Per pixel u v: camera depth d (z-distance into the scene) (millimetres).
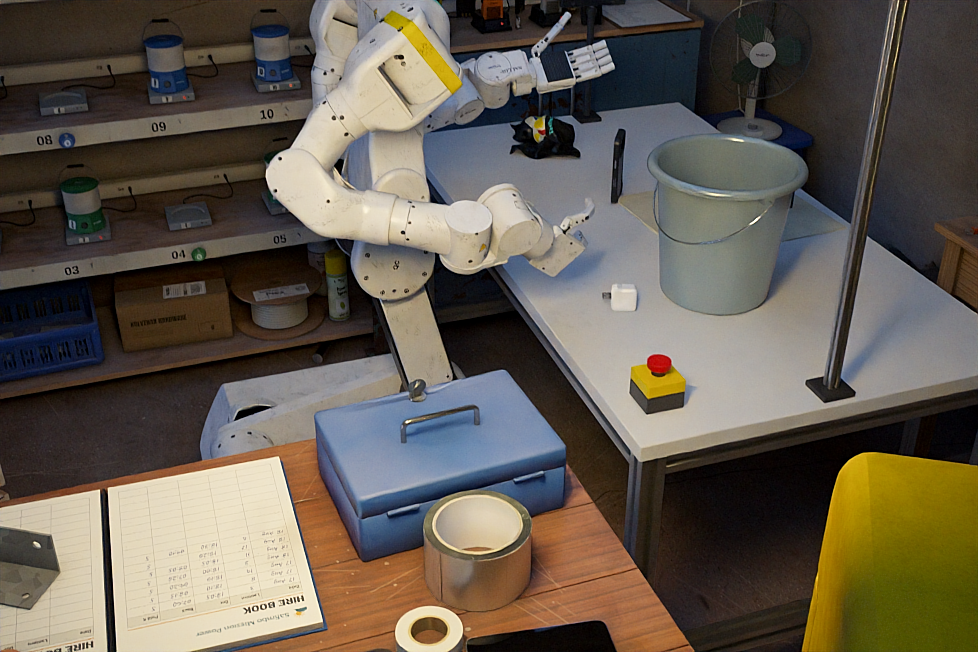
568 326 2123
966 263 2340
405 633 1161
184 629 1176
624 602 1226
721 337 2091
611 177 2716
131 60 3083
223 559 1266
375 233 1848
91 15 3032
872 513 757
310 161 1815
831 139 3578
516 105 3125
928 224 3219
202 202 3175
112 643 1160
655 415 1879
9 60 3016
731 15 3694
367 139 2098
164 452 2979
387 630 1190
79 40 3051
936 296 2225
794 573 2597
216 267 3320
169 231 3066
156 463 2938
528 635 1172
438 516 1239
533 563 1277
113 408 3150
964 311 2175
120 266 2969
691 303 2151
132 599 1212
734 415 1879
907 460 809
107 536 1300
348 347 3424
